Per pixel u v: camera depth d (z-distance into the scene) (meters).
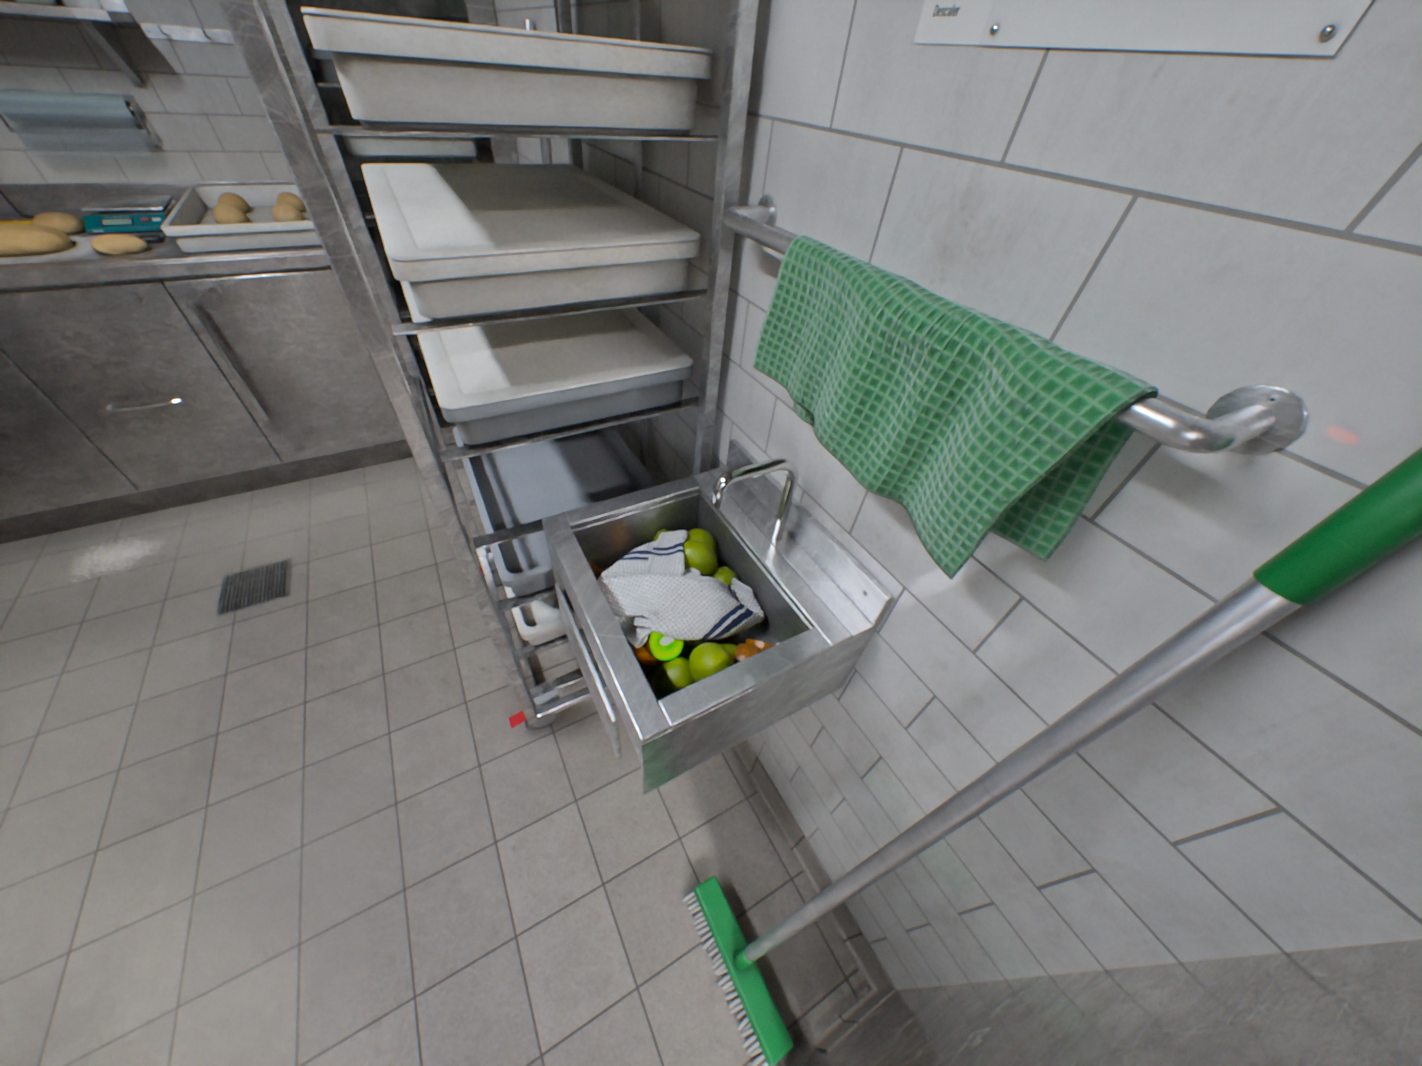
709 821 1.236
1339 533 0.262
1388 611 0.276
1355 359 0.261
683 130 0.599
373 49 0.429
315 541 1.821
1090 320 0.359
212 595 1.621
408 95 0.465
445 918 1.066
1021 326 0.401
